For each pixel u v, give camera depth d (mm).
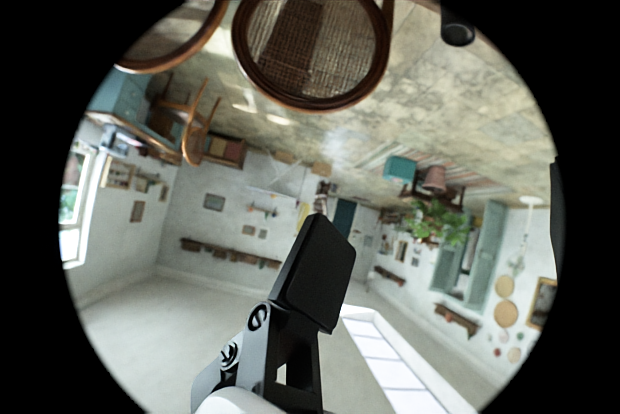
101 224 2721
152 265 4414
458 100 1626
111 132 1976
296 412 61
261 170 4798
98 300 2695
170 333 2670
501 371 3051
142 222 3750
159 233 4457
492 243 3931
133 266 3728
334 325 85
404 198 3697
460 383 2990
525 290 3154
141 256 3939
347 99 585
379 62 571
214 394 54
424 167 3301
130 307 2904
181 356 2325
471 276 3821
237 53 523
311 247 82
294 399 59
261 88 557
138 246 3776
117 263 3245
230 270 4774
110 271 3092
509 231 3750
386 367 3767
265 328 68
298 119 2807
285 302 73
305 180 4932
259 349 63
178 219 4595
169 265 4594
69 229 2222
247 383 57
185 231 4622
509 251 3658
